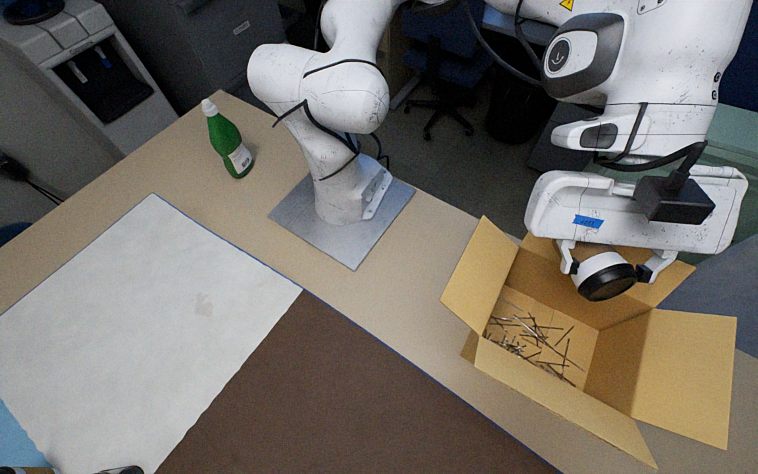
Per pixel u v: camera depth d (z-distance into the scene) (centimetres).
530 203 39.3
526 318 68.1
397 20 195.3
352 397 62.8
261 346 68.0
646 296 53.1
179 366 66.4
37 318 72.1
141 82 145.4
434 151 208.5
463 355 64.3
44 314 72.5
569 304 65.5
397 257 77.5
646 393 46.7
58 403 63.5
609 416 43.8
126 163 94.7
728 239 34.2
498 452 57.9
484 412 61.1
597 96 38.1
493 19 148.8
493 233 57.4
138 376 65.6
